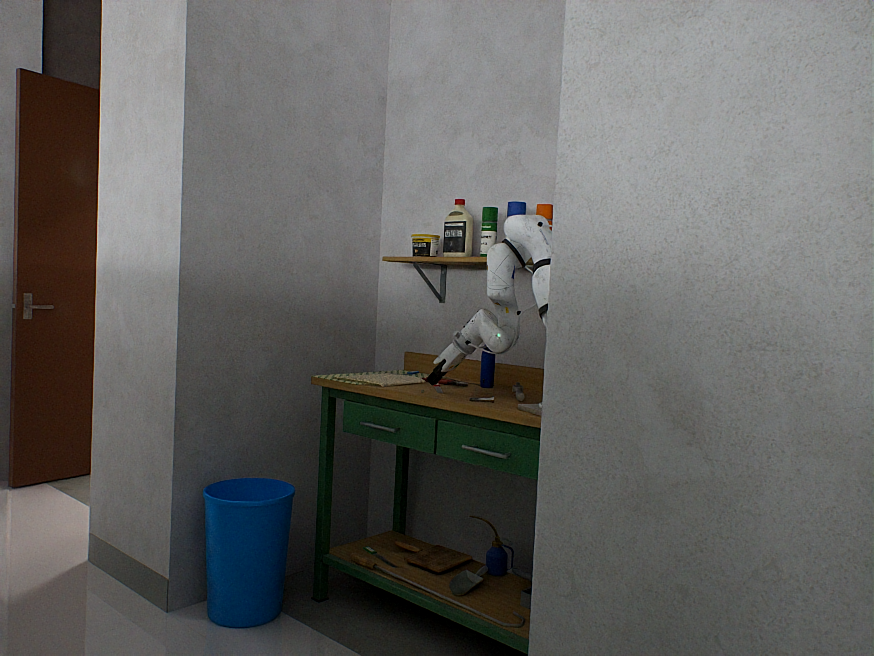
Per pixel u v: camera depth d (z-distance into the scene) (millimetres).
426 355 3002
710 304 1113
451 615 2314
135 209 2758
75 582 2824
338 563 2682
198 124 2557
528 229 2095
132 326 2779
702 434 1122
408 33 3116
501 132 2787
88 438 4327
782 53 1043
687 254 1136
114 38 2864
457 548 2944
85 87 4168
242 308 2741
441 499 3001
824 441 1008
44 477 4133
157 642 2389
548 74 2643
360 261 3160
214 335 2662
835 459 999
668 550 1160
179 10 2529
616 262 1218
